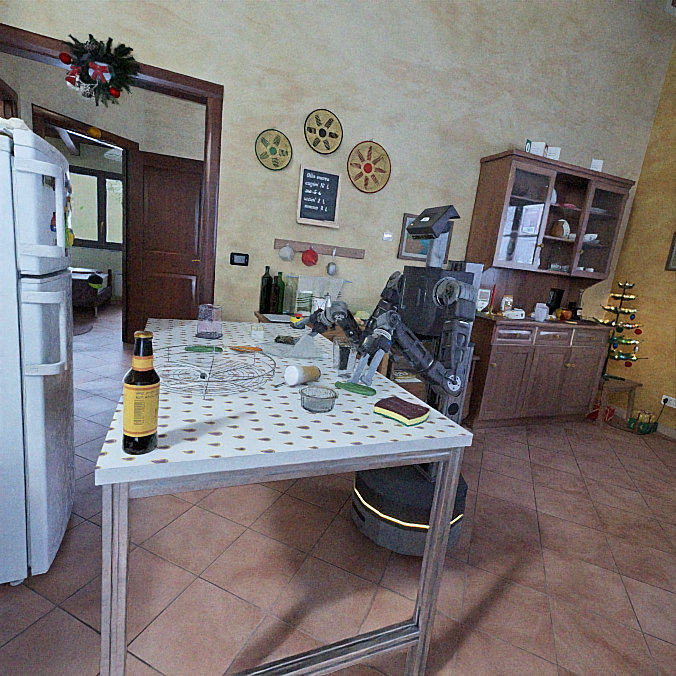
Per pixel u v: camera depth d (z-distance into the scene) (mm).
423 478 1825
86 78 2062
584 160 3500
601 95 3409
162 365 1275
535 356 3137
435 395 1797
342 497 2045
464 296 1412
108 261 6692
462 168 3066
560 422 3501
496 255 2963
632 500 2355
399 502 1623
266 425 922
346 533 1782
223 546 1625
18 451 1261
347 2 2503
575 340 3295
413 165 2909
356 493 1806
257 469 807
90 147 6269
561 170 3008
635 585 1683
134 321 4405
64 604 1310
